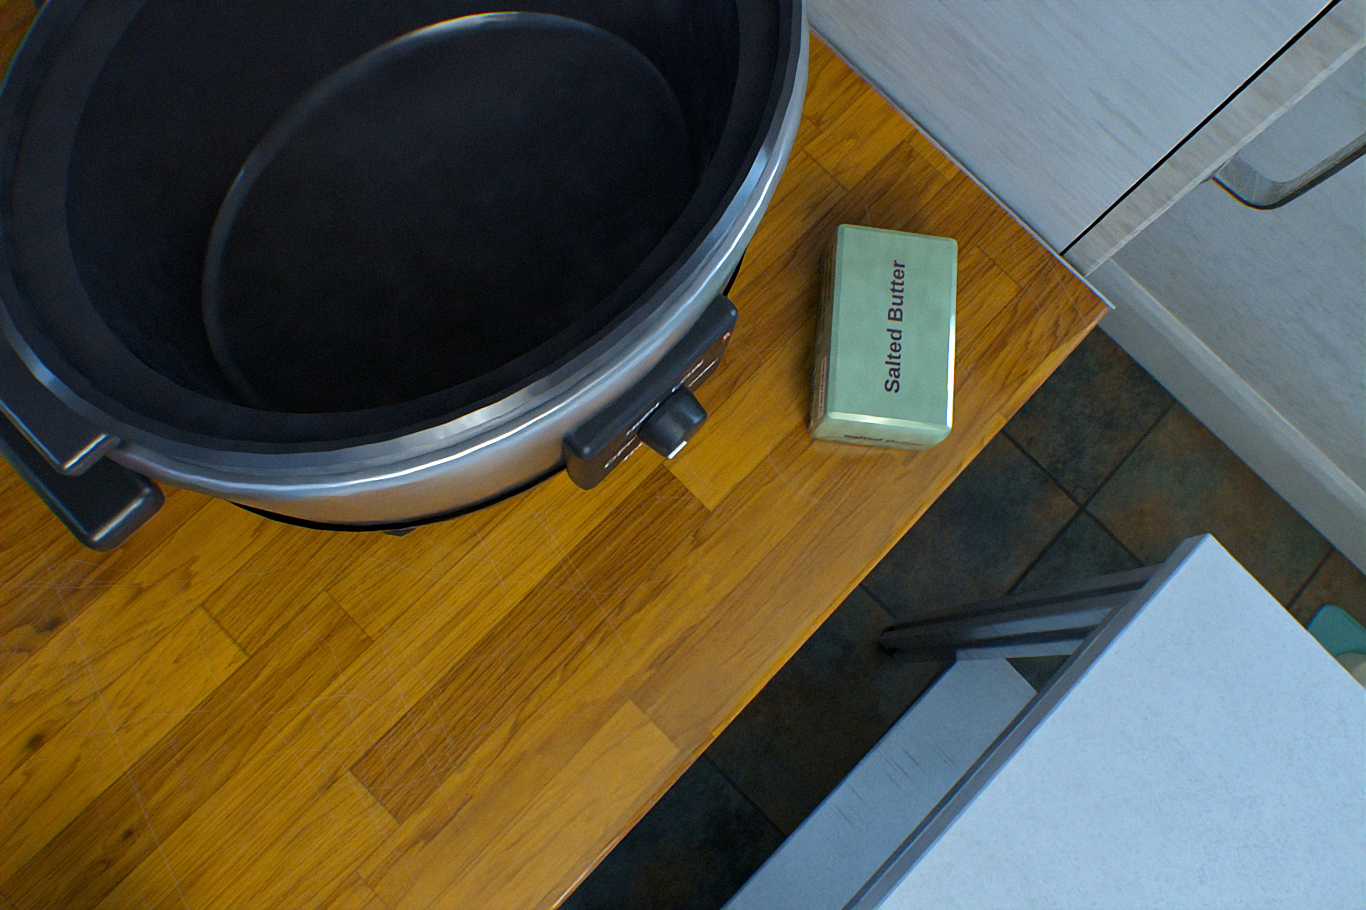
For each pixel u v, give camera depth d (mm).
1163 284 1367
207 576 437
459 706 435
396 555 447
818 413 450
